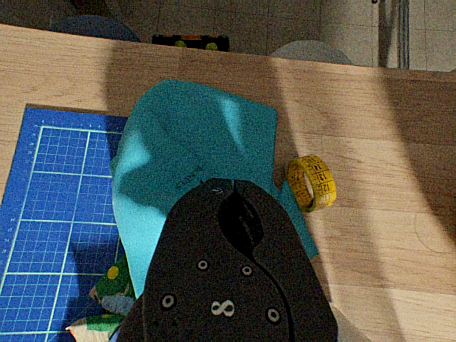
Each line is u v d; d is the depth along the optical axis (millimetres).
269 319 65
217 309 66
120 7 1285
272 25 1328
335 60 594
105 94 256
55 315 216
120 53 265
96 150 243
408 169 264
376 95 277
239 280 76
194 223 99
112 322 194
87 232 229
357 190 256
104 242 229
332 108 271
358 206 253
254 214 117
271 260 85
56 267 223
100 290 211
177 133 221
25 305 217
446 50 1368
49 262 223
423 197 260
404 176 262
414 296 242
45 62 258
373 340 232
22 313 215
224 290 72
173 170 195
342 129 267
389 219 253
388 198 257
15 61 256
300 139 262
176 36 1209
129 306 205
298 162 206
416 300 241
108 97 256
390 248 248
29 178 234
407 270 246
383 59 1336
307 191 247
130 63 264
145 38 1265
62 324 216
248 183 153
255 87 269
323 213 250
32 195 232
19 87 252
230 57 273
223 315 65
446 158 269
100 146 244
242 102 226
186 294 69
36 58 258
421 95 281
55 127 244
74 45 263
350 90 276
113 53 265
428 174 265
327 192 190
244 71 272
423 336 236
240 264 82
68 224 229
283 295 74
